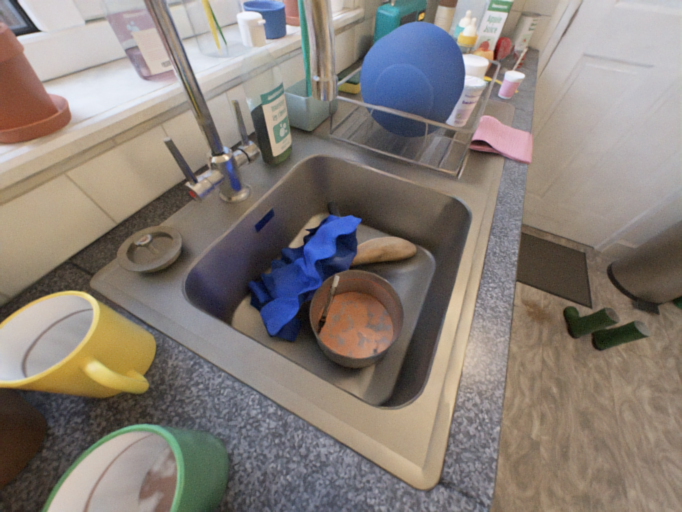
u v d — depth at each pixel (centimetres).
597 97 113.9
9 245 30.8
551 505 90.5
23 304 32.6
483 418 27.3
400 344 48.3
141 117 36.5
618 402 111.2
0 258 30.5
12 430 21.7
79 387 22.7
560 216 159.1
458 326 33.1
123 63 44.3
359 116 63.0
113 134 34.3
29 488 22.6
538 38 108.4
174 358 29.5
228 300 47.5
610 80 108.5
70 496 16.5
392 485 23.8
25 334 23.0
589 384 115.1
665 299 134.8
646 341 128.4
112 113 34.1
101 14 42.0
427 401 27.9
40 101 29.3
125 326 25.6
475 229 43.8
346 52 82.5
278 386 28.1
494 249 41.5
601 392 113.3
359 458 24.9
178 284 35.0
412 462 24.7
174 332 31.0
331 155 55.2
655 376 118.5
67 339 26.4
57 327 25.2
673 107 106.2
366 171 54.0
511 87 74.3
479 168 55.7
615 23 97.2
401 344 48.3
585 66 108.8
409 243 57.8
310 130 60.0
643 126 114.1
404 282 56.5
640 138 117.4
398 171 52.7
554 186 148.2
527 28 101.1
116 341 24.0
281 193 50.8
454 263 42.0
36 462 23.7
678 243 120.0
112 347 23.6
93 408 26.3
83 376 22.1
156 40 37.6
